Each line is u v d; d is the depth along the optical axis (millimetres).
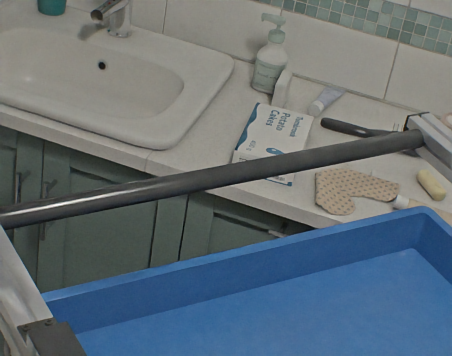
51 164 1973
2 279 1053
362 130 2025
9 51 2166
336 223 1796
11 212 1160
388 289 1376
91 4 2294
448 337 1313
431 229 1420
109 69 2165
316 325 1295
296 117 1973
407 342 1294
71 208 1193
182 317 1271
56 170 1976
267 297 1326
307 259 1357
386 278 1395
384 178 1925
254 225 1895
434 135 1427
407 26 2073
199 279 1273
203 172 1279
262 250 1301
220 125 1995
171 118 1943
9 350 1183
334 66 2171
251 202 1834
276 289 1342
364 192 1870
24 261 2128
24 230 2083
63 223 2039
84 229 2039
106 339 1220
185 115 1959
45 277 2131
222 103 2066
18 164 2001
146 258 2023
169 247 1979
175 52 2164
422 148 1446
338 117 2089
